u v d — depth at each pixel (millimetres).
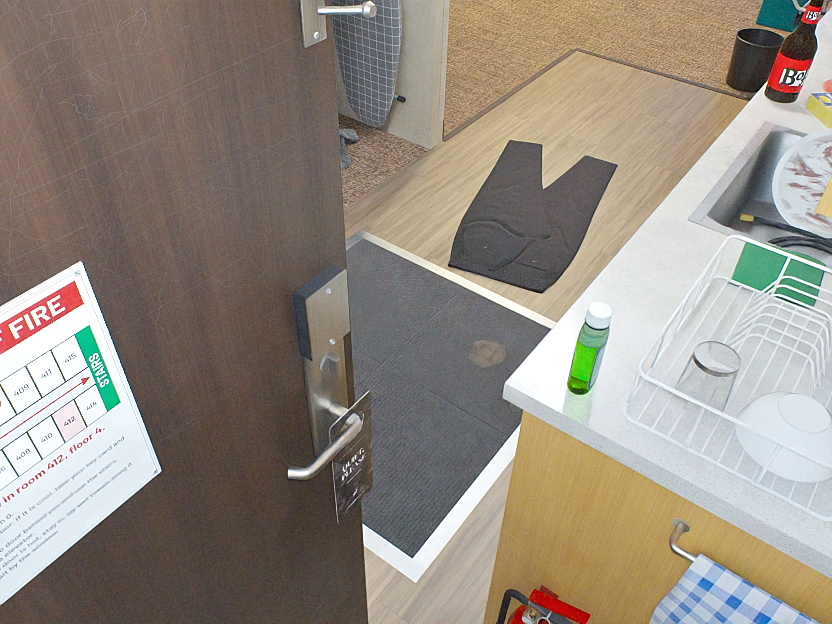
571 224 3015
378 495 2037
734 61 3952
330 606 1424
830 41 2220
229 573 1032
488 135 3575
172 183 645
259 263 793
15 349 579
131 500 784
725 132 1780
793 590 1034
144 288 670
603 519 1215
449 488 2060
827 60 2114
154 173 624
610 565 1277
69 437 666
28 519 667
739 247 1434
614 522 1202
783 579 1034
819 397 1147
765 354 1215
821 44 2201
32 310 577
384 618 1786
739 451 1065
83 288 608
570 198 3167
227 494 939
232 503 959
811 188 1776
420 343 2486
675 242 1441
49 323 595
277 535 1106
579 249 2908
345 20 3190
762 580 1062
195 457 847
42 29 494
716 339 1239
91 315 627
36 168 533
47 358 608
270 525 1073
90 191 579
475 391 2331
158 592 903
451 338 2508
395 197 3153
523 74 4099
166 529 860
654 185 3272
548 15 4773
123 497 765
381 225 2999
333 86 769
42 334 594
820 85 1989
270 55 677
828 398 1126
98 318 635
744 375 1178
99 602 814
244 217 742
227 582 1039
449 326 2552
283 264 829
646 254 1410
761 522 983
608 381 1162
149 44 567
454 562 1900
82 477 702
